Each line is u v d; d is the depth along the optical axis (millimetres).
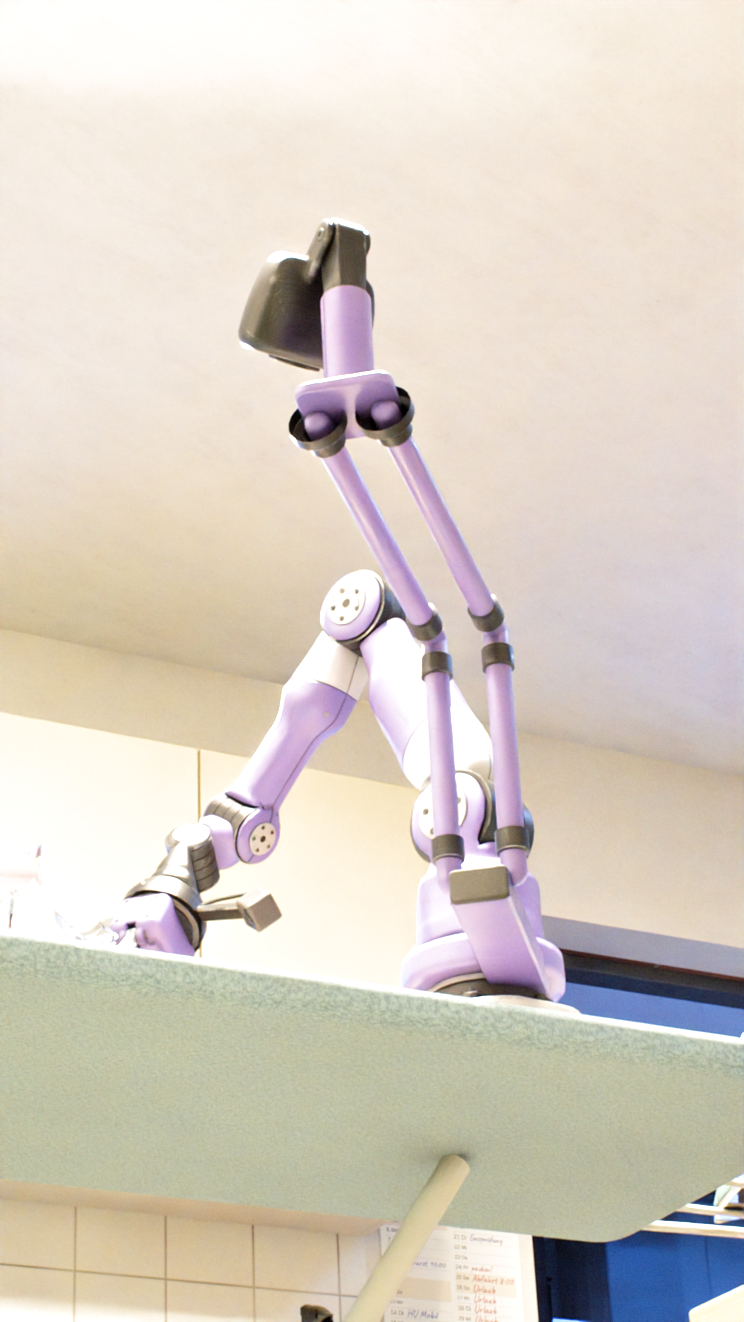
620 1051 1623
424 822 1845
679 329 3598
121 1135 1714
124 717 4293
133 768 3867
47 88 3110
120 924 1873
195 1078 1621
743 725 4686
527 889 1809
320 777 4018
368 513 1635
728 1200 1941
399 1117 1704
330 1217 3929
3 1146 1724
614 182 3309
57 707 4242
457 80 3127
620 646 4404
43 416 3724
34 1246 3768
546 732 4679
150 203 3309
